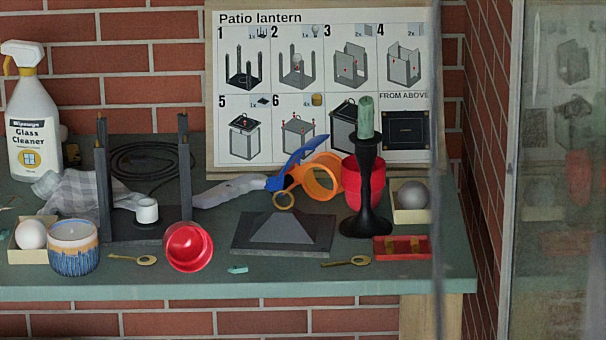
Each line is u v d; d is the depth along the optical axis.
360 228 2.608
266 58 2.853
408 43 2.860
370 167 2.576
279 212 2.584
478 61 2.747
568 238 2.222
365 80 2.850
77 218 2.526
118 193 2.755
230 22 2.861
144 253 2.567
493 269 2.596
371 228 2.608
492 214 2.598
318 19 2.864
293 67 2.852
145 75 2.978
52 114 2.767
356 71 2.852
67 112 3.008
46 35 2.937
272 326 3.229
